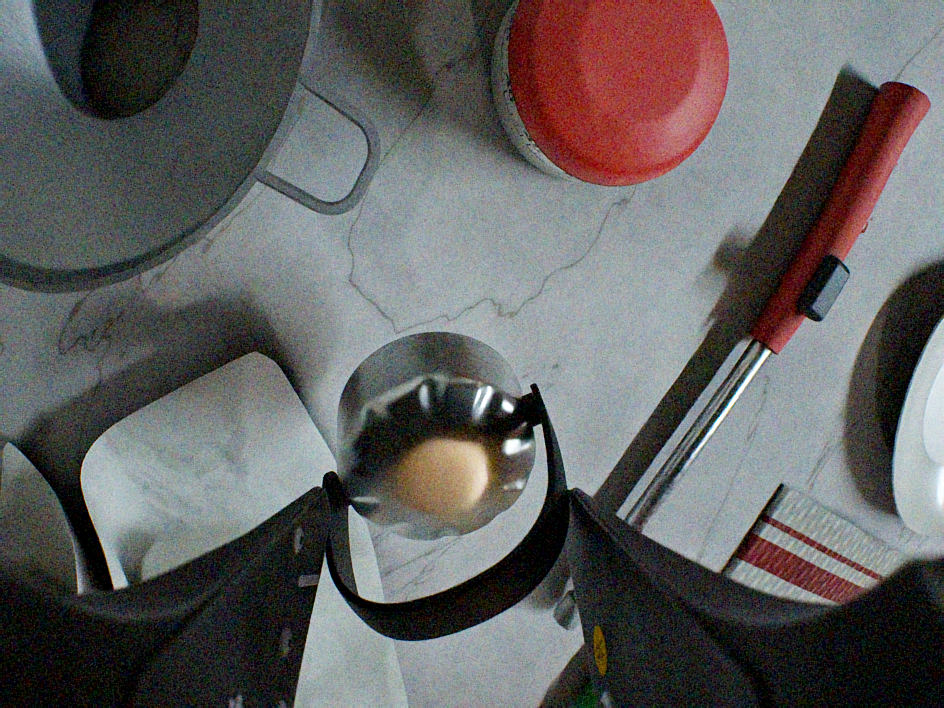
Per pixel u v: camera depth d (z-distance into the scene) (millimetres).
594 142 162
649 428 248
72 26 169
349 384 166
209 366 216
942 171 230
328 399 226
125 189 158
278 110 147
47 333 204
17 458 210
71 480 222
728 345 241
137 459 212
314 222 206
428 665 270
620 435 247
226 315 212
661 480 243
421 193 208
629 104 158
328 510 149
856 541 281
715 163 218
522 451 161
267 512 235
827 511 272
